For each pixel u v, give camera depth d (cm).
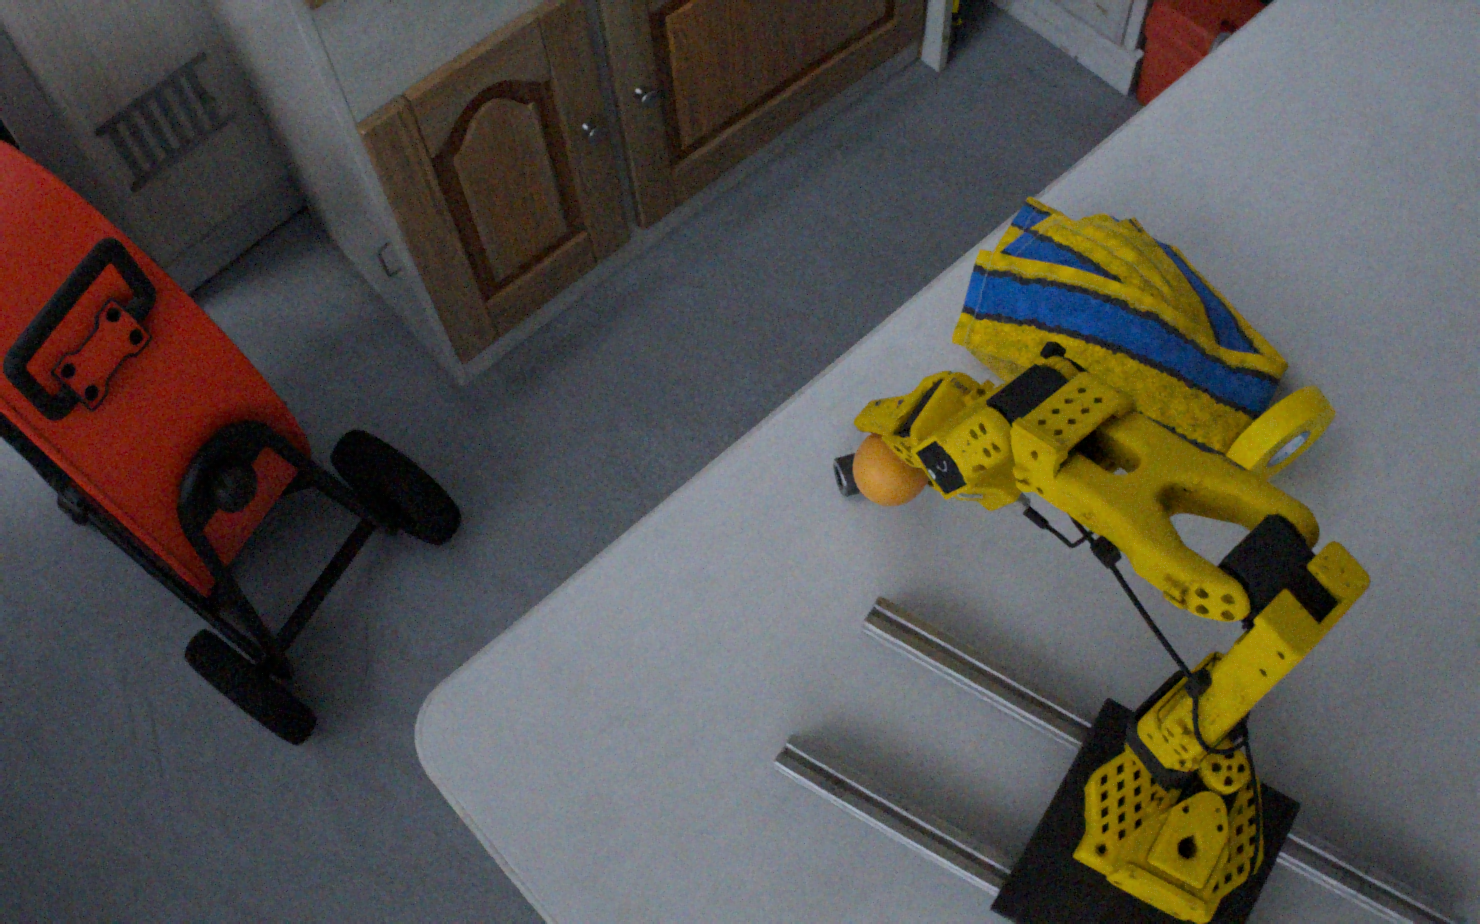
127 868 153.3
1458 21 92.0
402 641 167.8
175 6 156.4
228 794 158.3
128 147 167.2
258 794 158.2
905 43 201.8
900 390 77.4
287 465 143.0
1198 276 78.6
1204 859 53.4
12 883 152.1
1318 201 82.7
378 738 161.4
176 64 163.9
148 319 118.4
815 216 196.8
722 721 68.4
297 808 157.1
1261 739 65.3
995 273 73.9
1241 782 54.7
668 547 73.5
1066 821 61.8
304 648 168.0
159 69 162.1
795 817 65.6
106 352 113.2
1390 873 60.5
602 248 183.2
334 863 153.4
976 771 66.0
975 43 213.5
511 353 188.4
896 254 192.4
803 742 65.5
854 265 191.9
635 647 70.8
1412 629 67.3
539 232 170.1
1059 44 211.3
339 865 153.2
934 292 80.6
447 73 135.7
